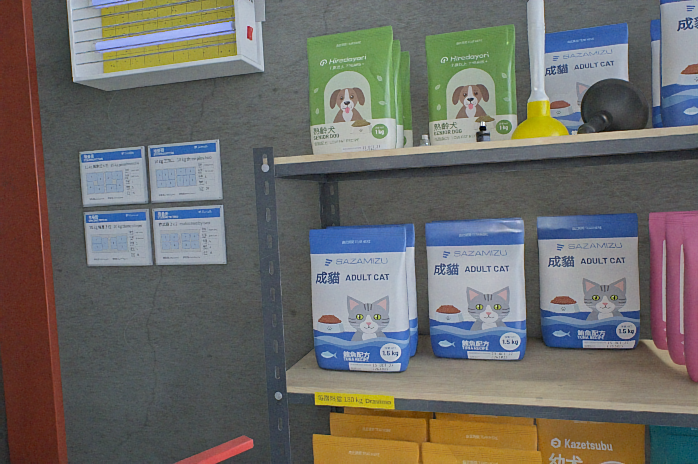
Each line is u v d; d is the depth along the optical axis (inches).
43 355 63.24
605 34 42.88
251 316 56.79
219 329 57.94
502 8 47.99
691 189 44.87
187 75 54.57
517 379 37.78
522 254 41.55
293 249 54.99
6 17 61.50
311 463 56.01
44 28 61.59
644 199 45.88
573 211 47.48
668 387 34.86
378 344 39.97
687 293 35.18
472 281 41.82
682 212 42.26
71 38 54.60
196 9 55.13
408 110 47.05
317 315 41.43
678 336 38.40
